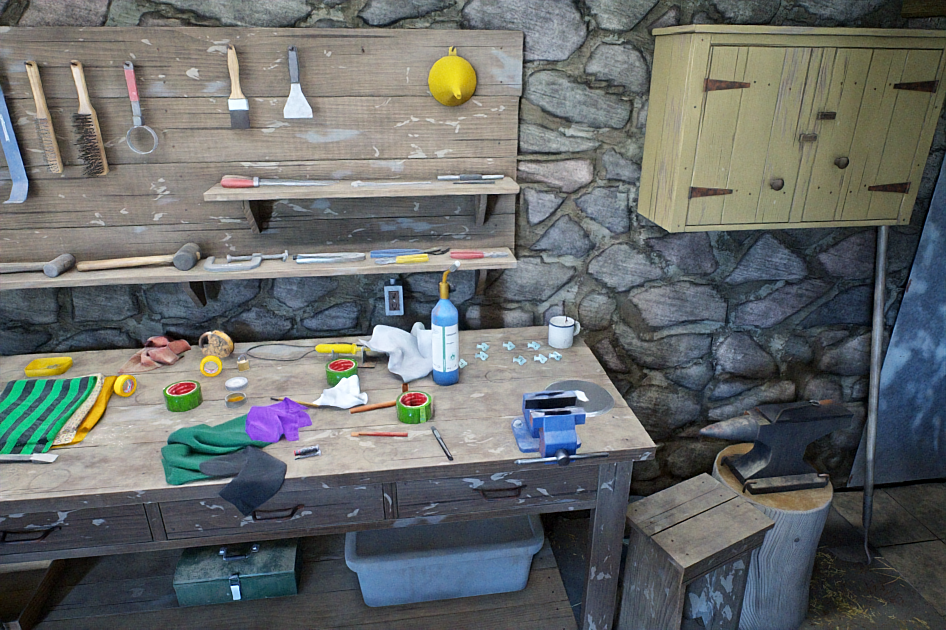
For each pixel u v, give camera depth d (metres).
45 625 1.797
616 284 2.131
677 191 1.740
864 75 1.688
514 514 1.560
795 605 2.003
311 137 1.769
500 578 1.890
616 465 1.546
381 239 1.917
